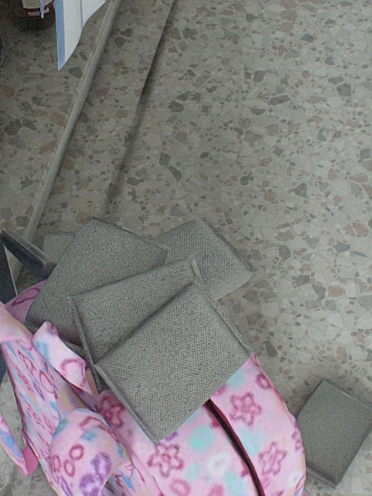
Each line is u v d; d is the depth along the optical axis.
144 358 0.970
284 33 1.814
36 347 0.939
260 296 1.554
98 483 0.896
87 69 1.658
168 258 1.070
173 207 1.635
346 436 1.419
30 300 1.080
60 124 1.593
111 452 0.909
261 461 1.020
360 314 1.537
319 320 1.533
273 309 1.543
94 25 1.694
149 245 1.040
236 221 1.621
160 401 0.972
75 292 1.032
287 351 1.508
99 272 1.036
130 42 1.807
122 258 1.037
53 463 0.923
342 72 1.769
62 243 1.577
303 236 1.606
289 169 1.669
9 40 1.680
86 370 1.011
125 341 0.969
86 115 1.728
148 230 1.614
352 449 1.411
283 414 1.036
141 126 1.715
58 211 1.633
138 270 1.028
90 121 1.721
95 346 0.981
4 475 1.419
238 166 1.673
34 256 1.218
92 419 0.928
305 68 1.774
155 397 0.970
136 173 1.668
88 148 1.694
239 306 1.546
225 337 1.002
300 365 1.497
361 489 1.404
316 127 1.711
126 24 1.828
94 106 1.737
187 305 0.992
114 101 1.742
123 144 1.697
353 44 1.800
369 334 1.521
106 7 1.714
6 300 1.338
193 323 0.992
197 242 1.085
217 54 1.791
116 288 0.991
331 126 1.712
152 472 0.975
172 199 1.642
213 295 1.053
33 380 1.126
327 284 1.563
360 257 1.586
